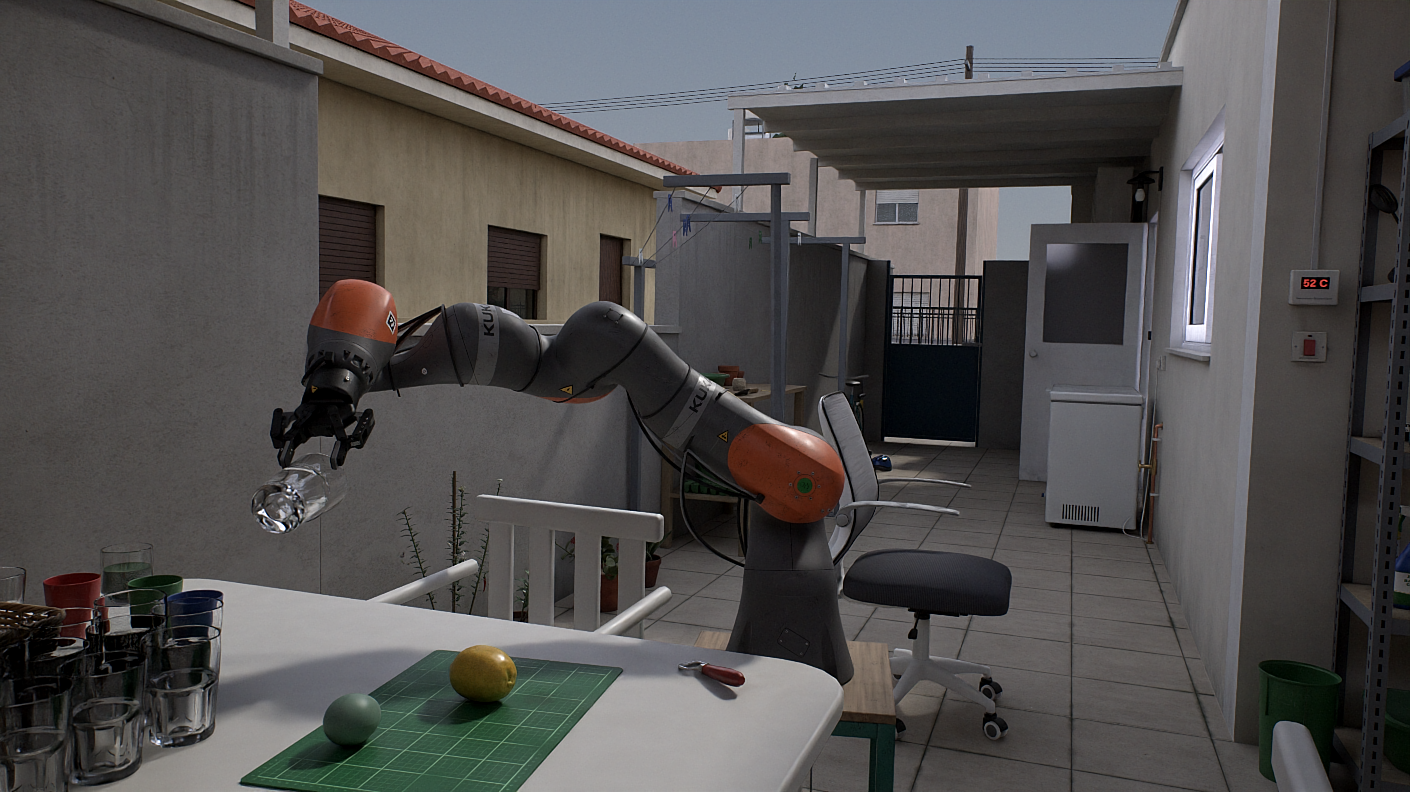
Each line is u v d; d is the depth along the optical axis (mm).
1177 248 5536
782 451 1685
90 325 2219
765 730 1266
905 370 10433
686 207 5544
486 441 3743
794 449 1688
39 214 2100
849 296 9688
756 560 1786
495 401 3788
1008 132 7526
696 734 1249
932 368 10338
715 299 6063
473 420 3654
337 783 1093
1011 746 2959
